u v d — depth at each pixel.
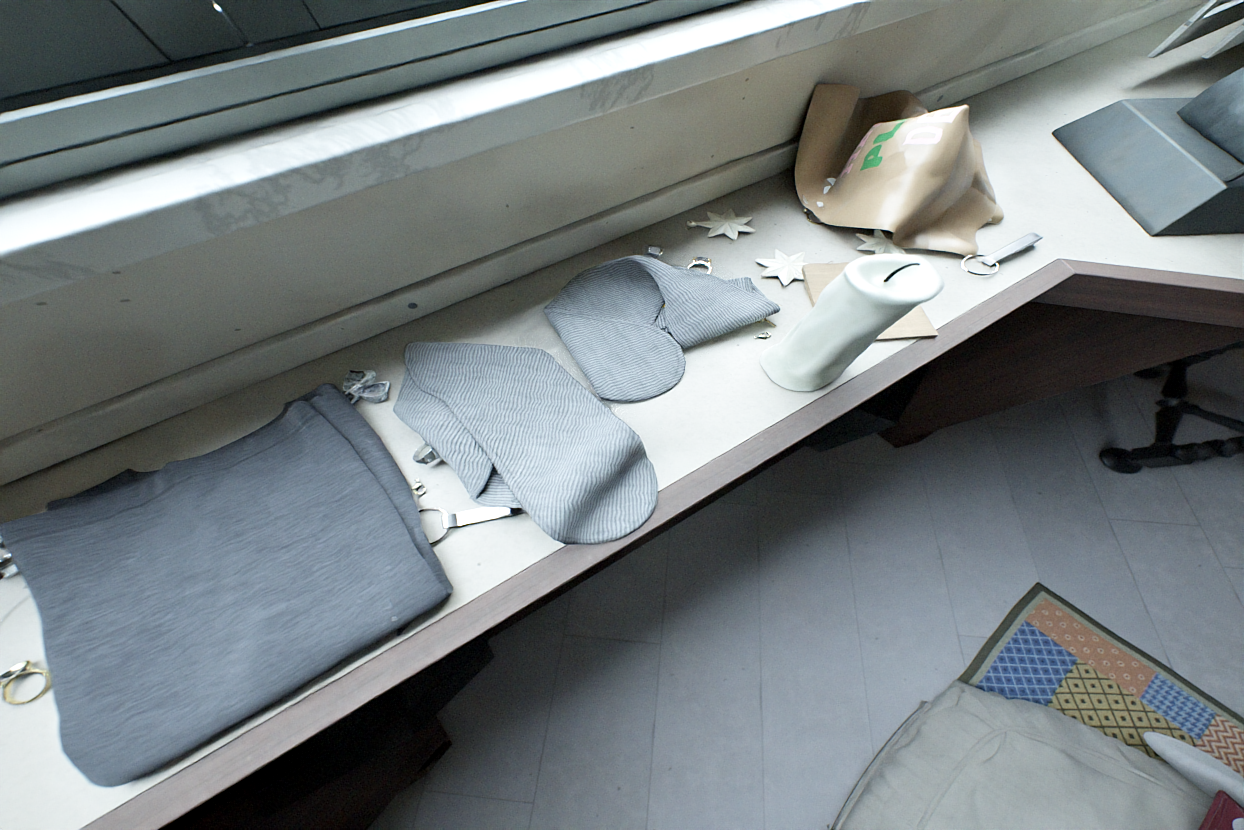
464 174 0.233
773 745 0.747
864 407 0.669
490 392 0.269
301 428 0.252
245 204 0.178
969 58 0.396
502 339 0.301
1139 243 0.343
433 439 0.241
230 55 0.190
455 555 0.229
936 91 0.406
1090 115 0.392
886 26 0.302
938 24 0.330
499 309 0.315
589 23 0.220
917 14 0.289
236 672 0.191
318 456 0.248
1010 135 0.421
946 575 0.881
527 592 0.219
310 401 0.262
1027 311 0.571
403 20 0.211
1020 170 0.392
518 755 0.743
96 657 0.194
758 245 0.346
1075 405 1.076
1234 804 0.543
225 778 0.183
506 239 0.292
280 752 0.188
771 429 0.263
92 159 0.169
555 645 0.825
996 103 0.451
